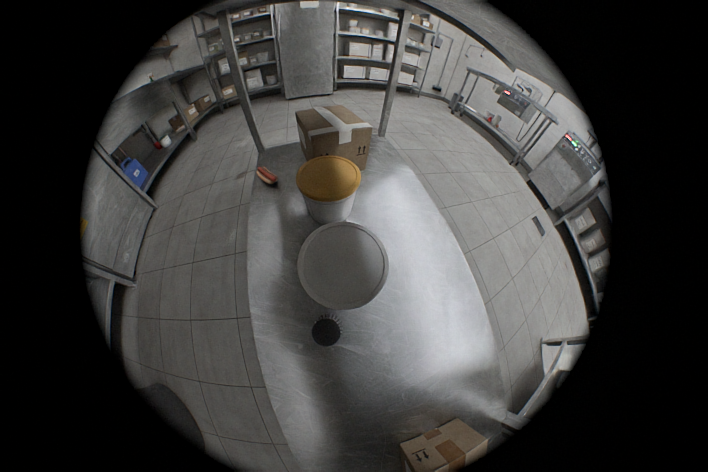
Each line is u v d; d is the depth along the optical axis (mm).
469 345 304
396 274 418
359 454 143
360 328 343
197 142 1188
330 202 369
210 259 584
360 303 243
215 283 533
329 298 246
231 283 545
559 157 629
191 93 1239
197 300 479
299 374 272
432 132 1360
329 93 1741
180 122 1044
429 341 322
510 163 1336
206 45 743
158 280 473
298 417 205
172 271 517
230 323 462
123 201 373
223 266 577
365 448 155
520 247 708
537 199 1073
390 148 732
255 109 1566
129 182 415
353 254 287
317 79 1512
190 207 727
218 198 768
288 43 978
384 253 289
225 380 332
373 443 165
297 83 1489
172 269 523
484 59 1159
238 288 539
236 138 1140
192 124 1094
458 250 463
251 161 943
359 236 307
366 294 252
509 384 289
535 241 745
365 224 494
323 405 232
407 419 204
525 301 518
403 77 1914
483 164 1178
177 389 223
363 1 193
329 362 295
